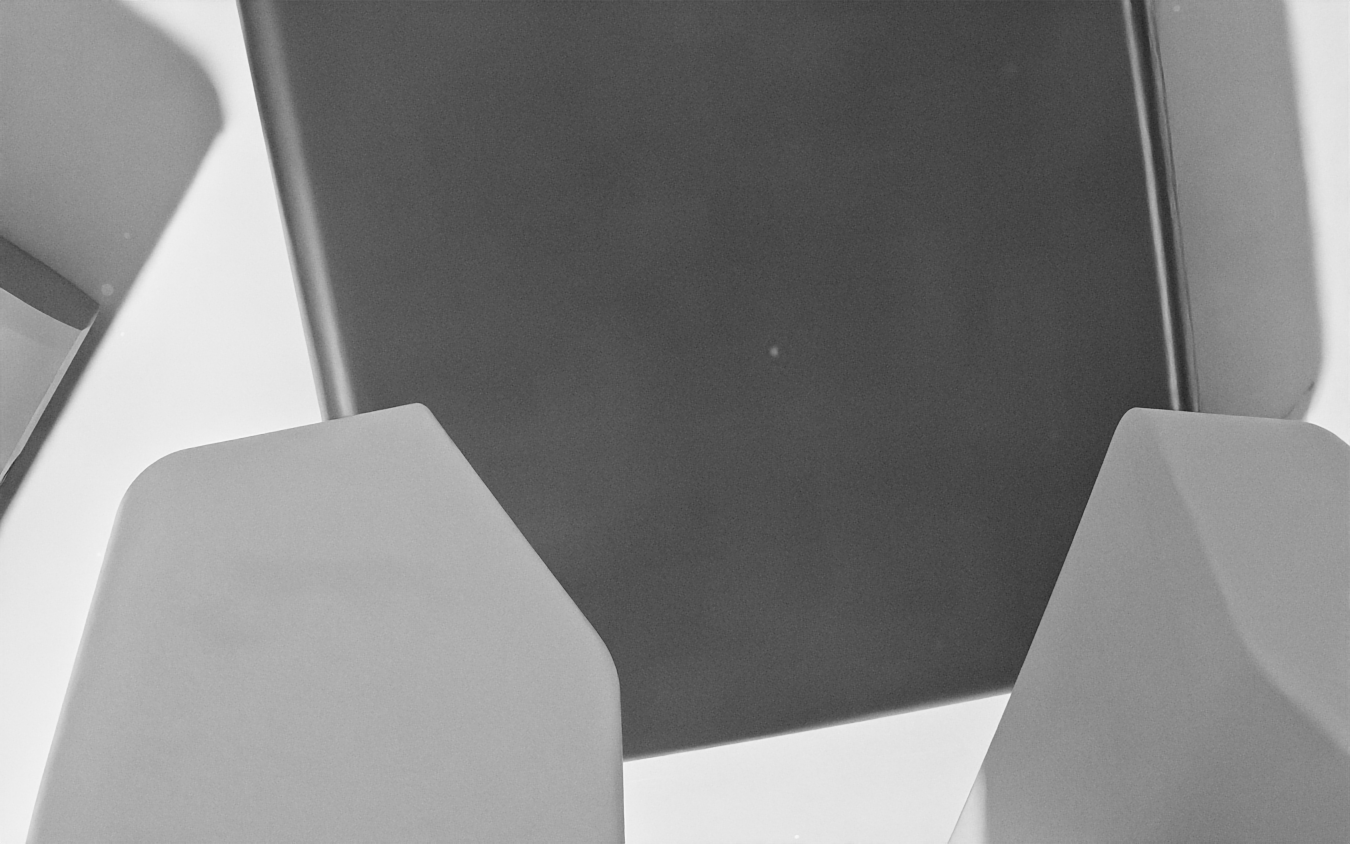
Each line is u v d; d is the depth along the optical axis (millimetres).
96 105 216
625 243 201
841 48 196
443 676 102
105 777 96
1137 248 196
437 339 204
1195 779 110
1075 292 198
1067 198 196
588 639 105
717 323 201
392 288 203
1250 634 106
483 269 202
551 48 198
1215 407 211
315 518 114
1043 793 135
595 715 100
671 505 204
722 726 208
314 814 94
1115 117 195
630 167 199
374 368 205
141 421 221
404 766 97
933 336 199
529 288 202
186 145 216
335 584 109
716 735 208
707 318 201
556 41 198
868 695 206
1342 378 209
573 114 199
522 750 98
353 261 203
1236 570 111
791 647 206
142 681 102
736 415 202
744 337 201
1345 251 207
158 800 95
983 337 199
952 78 195
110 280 219
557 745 98
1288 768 102
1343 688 102
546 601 108
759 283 200
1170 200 196
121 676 103
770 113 197
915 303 199
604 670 103
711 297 201
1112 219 196
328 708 101
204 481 117
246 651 104
